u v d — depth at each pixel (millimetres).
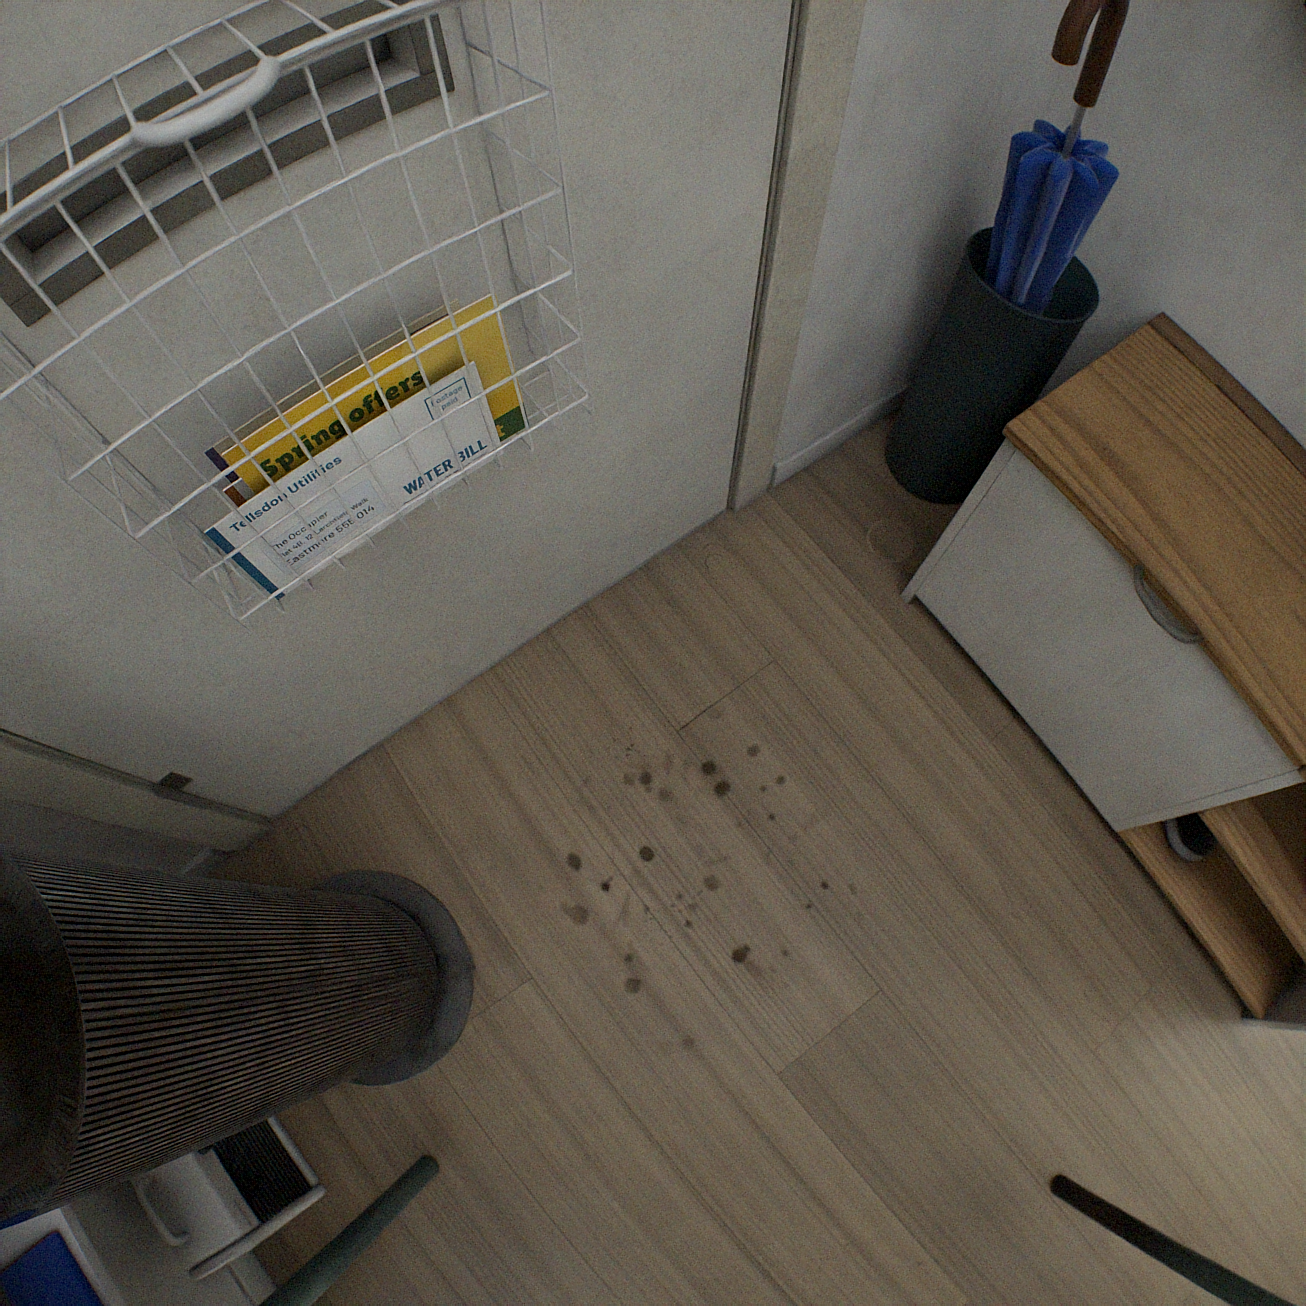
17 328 299
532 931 956
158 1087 330
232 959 458
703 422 916
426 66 341
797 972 935
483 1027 905
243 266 377
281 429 415
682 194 563
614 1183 826
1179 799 794
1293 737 581
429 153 397
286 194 274
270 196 352
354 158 367
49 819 630
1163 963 917
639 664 1100
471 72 362
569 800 1024
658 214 568
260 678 727
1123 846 987
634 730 1062
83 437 383
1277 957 857
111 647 537
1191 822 891
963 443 1040
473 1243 788
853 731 1061
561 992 925
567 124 439
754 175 591
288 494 448
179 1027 360
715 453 1007
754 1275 774
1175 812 813
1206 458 704
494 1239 791
